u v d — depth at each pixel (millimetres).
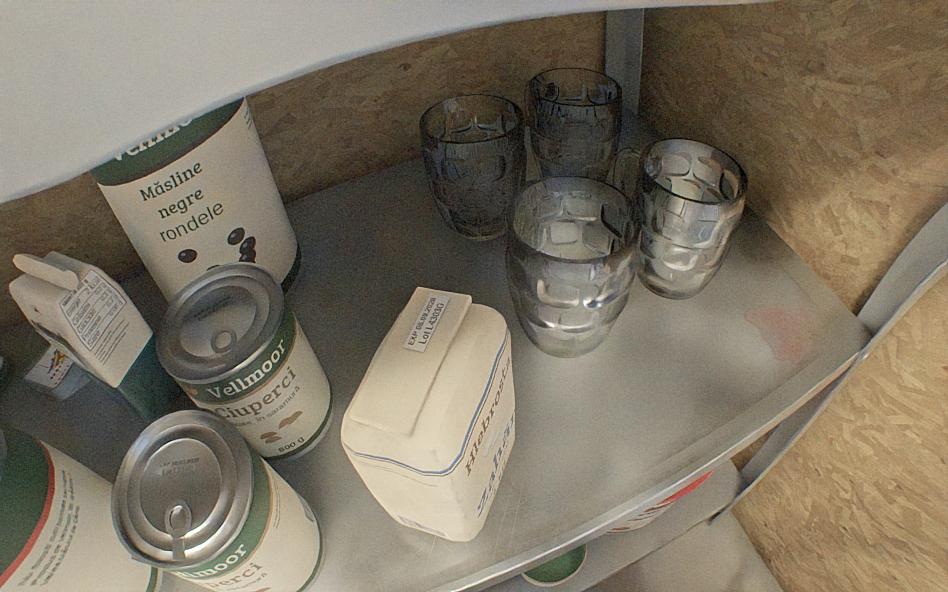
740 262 461
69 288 281
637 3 68
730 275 451
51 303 277
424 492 242
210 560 211
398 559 316
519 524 327
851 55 334
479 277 475
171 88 51
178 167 326
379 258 503
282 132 530
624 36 589
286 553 267
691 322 421
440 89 573
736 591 681
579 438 365
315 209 566
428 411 223
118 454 375
